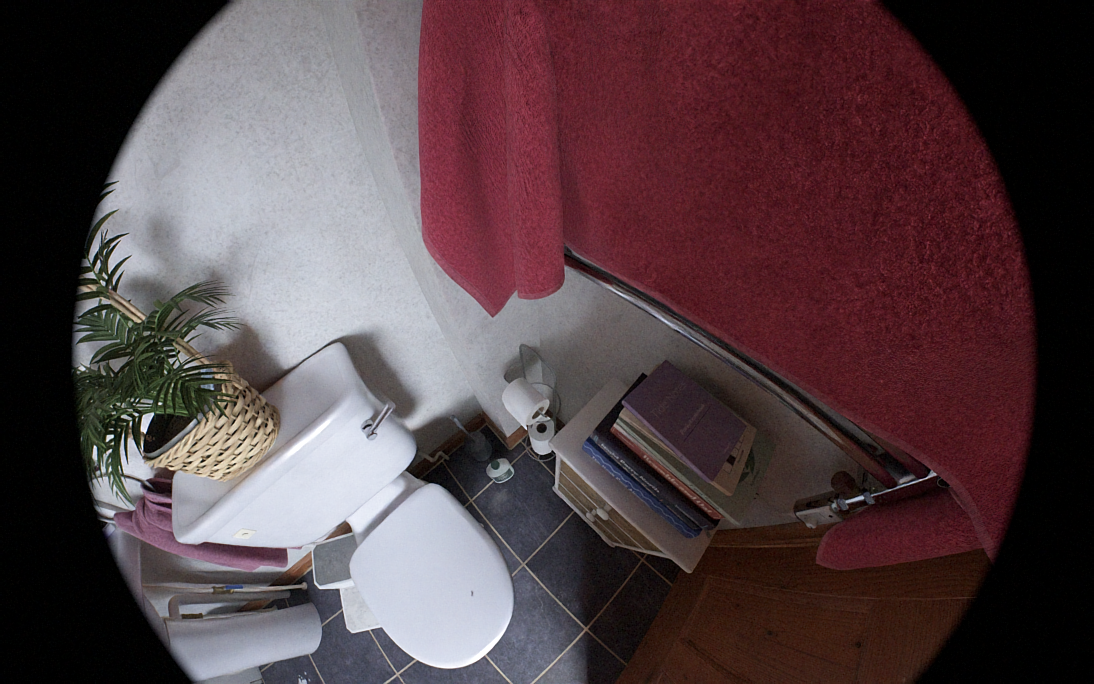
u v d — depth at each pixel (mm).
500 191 333
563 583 810
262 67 145
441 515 593
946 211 58
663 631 614
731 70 100
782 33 68
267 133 205
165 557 248
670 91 134
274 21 115
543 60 146
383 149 257
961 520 73
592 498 565
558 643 678
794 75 80
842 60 58
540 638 688
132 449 181
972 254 53
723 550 658
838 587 255
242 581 490
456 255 338
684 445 289
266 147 215
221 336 288
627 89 159
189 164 145
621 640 678
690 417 311
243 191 223
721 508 260
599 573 830
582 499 678
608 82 163
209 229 208
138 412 140
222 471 256
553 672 613
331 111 250
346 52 170
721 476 274
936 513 98
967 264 57
